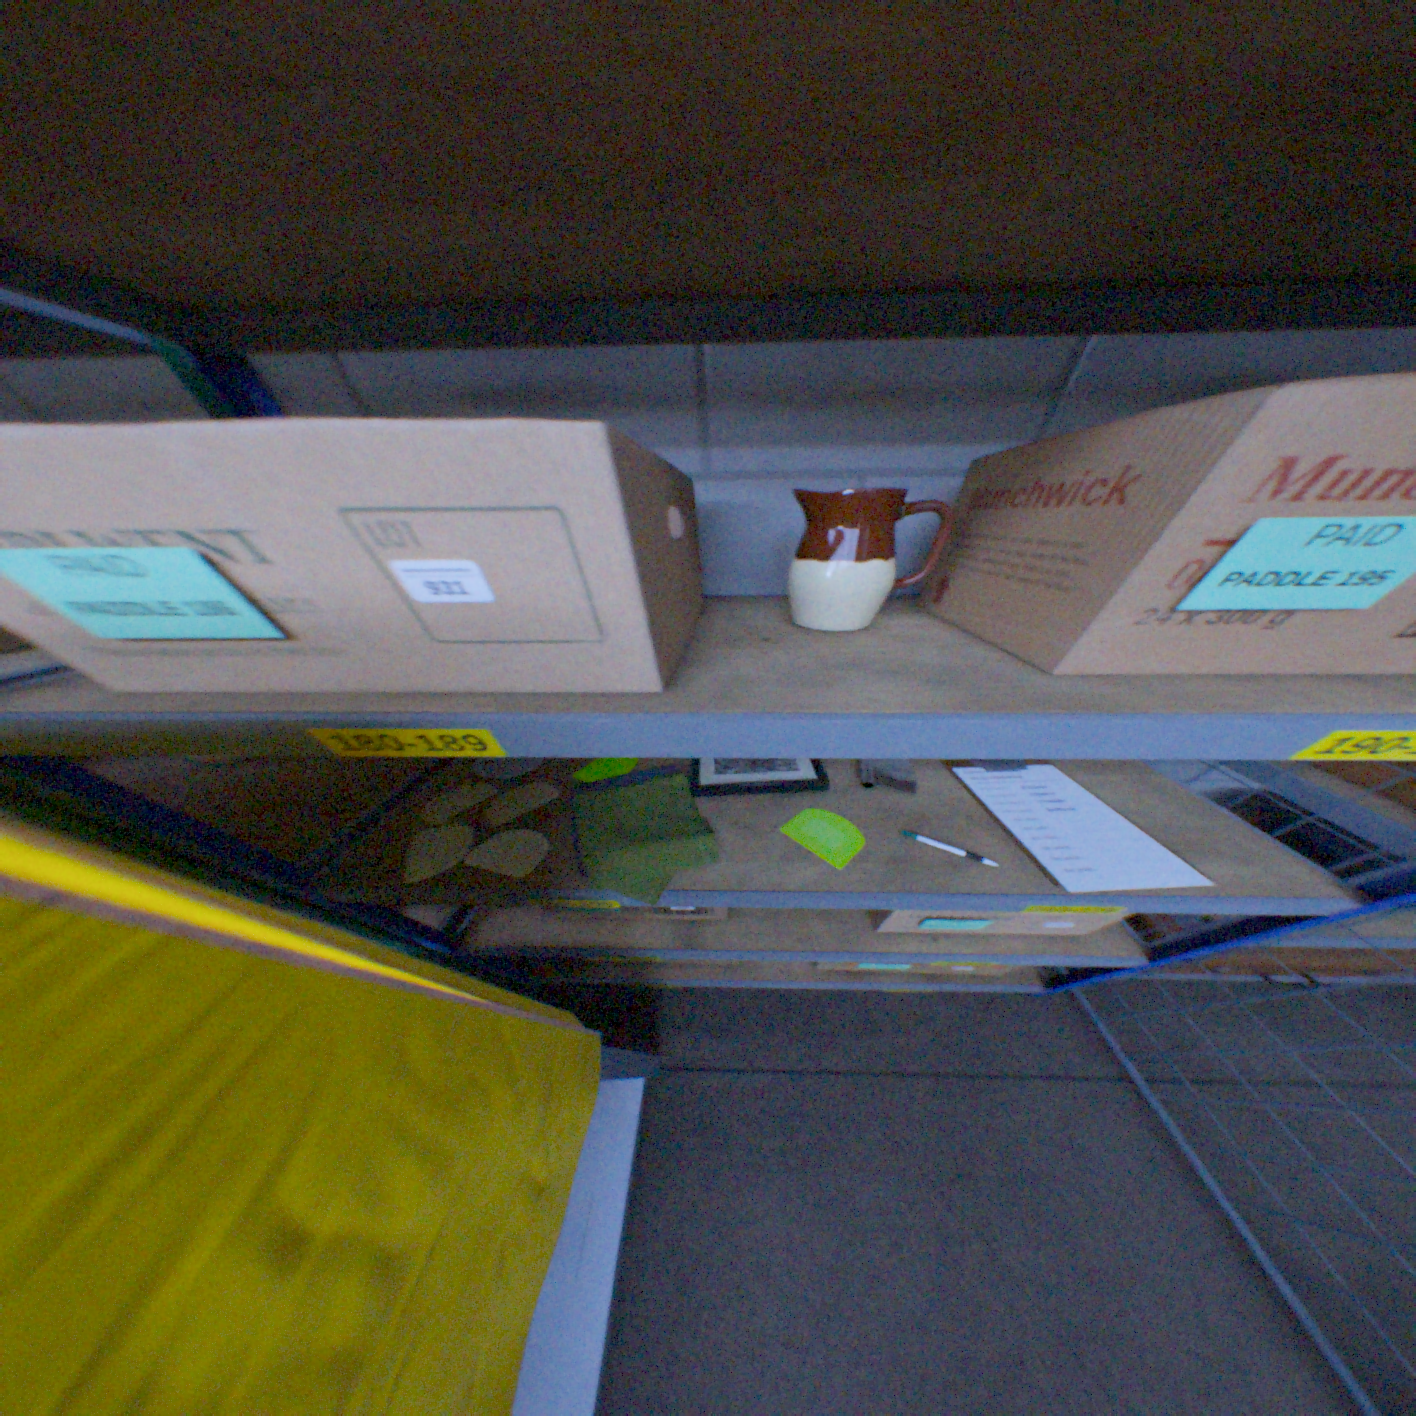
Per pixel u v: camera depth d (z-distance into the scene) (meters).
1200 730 0.240
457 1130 0.214
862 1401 0.555
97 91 0.193
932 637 0.398
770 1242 0.678
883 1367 0.577
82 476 0.178
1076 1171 0.748
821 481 0.516
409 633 0.243
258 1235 0.127
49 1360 0.090
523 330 0.401
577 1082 0.370
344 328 0.402
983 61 0.185
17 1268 0.085
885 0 0.162
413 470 0.175
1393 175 0.250
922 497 0.528
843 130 0.217
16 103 0.198
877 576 0.364
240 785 0.708
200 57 0.179
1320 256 0.329
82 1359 0.094
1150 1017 0.975
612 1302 0.542
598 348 0.424
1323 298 0.375
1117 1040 0.933
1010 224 0.288
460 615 0.232
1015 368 0.430
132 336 0.390
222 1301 0.119
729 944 0.755
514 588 0.218
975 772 0.714
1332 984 1.038
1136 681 0.289
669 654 0.301
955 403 0.453
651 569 0.242
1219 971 0.902
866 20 0.169
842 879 0.511
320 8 0.163
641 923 0.796
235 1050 0.125
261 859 0.469
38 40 0.172
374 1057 0.172
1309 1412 0.546
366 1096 0.165
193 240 0.295
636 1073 0.693
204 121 0.208
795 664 0.330
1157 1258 0.659
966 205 0.270
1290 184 0.256
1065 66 0.187
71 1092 0.094
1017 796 0.652
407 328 0.402
